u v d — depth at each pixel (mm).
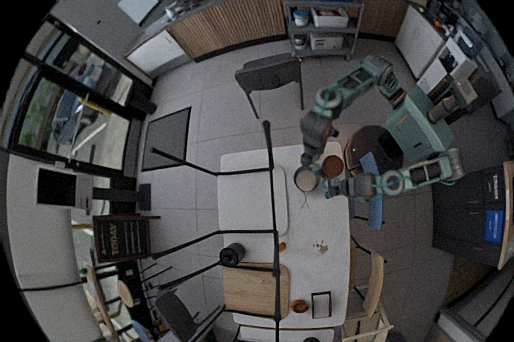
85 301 713
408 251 1207
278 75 1032
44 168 522
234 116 1822
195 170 1833
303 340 679
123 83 2805
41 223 473
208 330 1366
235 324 1470
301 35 1452
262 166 873
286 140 1650
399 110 589
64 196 769
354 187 463
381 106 1474
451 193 895
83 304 659
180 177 1870
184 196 1821
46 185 545
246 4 1241
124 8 1048
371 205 814
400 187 352
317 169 535
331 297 703
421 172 338
